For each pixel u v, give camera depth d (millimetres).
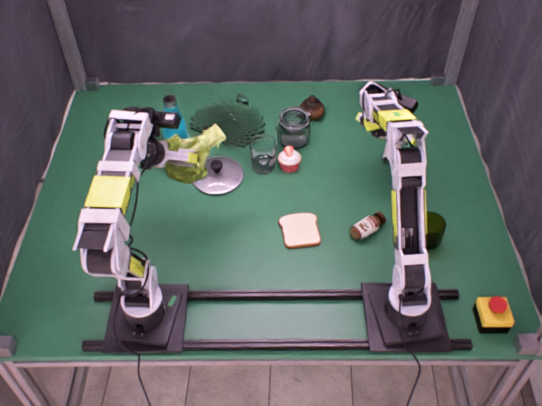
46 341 1417
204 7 1887
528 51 1495
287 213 1674
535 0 1450
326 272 1534
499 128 1684
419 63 2041
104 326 1441
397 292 1330
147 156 1264
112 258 1061
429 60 2031
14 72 1603
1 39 1531
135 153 1165
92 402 2122
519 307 1452
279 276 1528
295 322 1436
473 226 1627
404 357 1379
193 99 2038
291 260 1562
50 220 1677
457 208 1673
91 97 2058
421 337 1356
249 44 1988
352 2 1869
